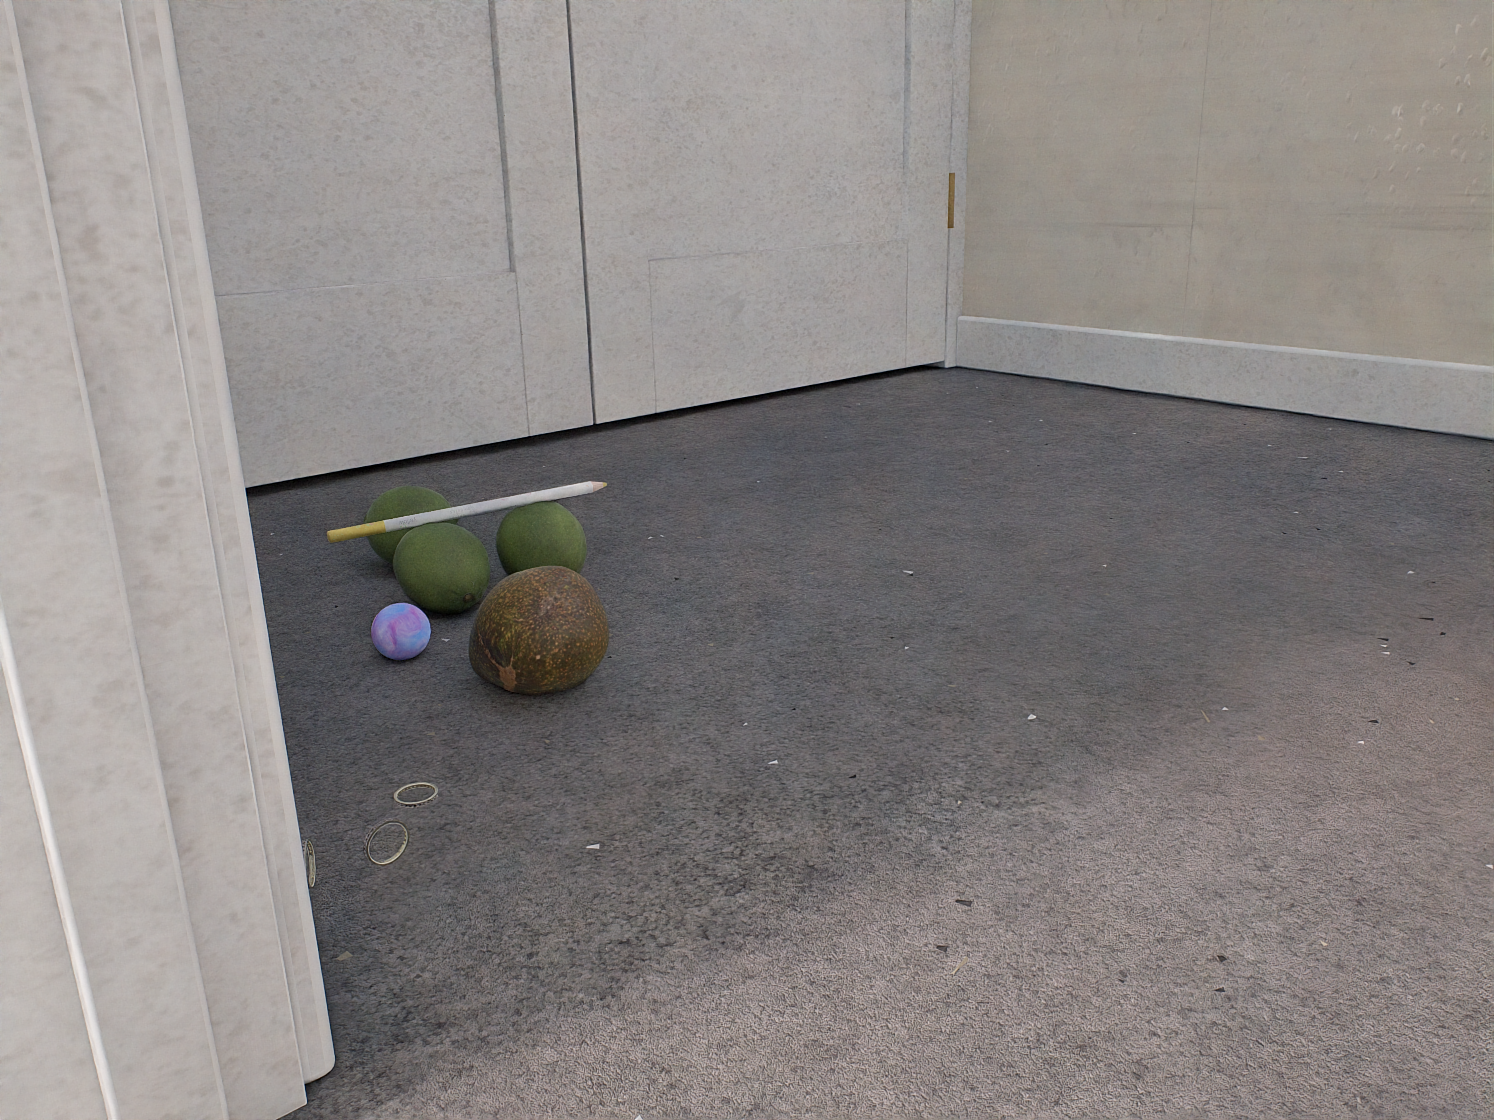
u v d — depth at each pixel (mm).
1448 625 764
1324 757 602
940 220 1673
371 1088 400
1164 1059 404
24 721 302
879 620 797
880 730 642
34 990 329
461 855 535
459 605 811
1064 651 739
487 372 1266
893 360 1673
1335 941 462
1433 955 452
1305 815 550
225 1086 373
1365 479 1107
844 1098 390
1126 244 1524
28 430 288
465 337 1241
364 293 1161
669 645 764
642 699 687
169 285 318
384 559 911
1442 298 1260
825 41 1481
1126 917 480
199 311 324
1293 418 1368
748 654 747
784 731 644
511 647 649
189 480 326
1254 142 1374
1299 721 641
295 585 894
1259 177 1378
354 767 617
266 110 1077
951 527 994
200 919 356
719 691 695
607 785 592
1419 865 509
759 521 1025
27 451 289
